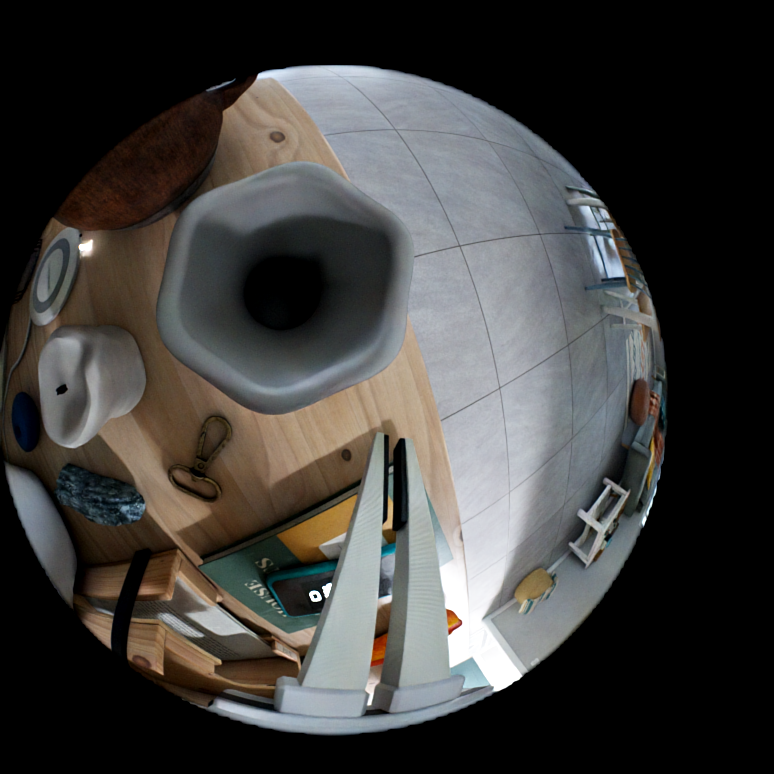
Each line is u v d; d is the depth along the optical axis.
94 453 0.188
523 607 1.427
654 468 1.157
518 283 1.016
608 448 1.552
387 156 0.795
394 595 0.068
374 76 0.583
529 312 1.059
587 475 1.521
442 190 0.864
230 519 0.225
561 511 1.528
